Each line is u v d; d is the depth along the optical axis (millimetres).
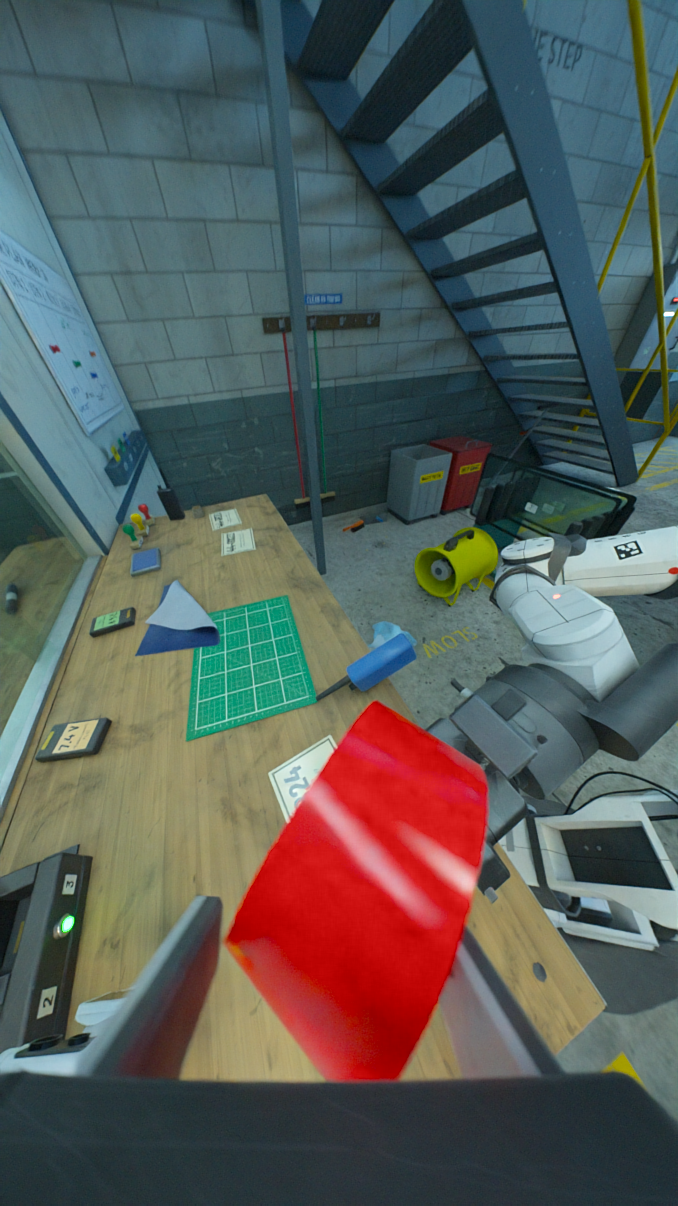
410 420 2754
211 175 1476
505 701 172
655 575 350
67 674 544
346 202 1717
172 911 295
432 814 83
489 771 196
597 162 2040
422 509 2730
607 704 195
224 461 2360
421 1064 218
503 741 151
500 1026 51
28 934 250
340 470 2800
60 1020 237
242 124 1412
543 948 259
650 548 349
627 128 1977
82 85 1197
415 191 1738
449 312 2303
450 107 1626
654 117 1992
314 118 1481
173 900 301
